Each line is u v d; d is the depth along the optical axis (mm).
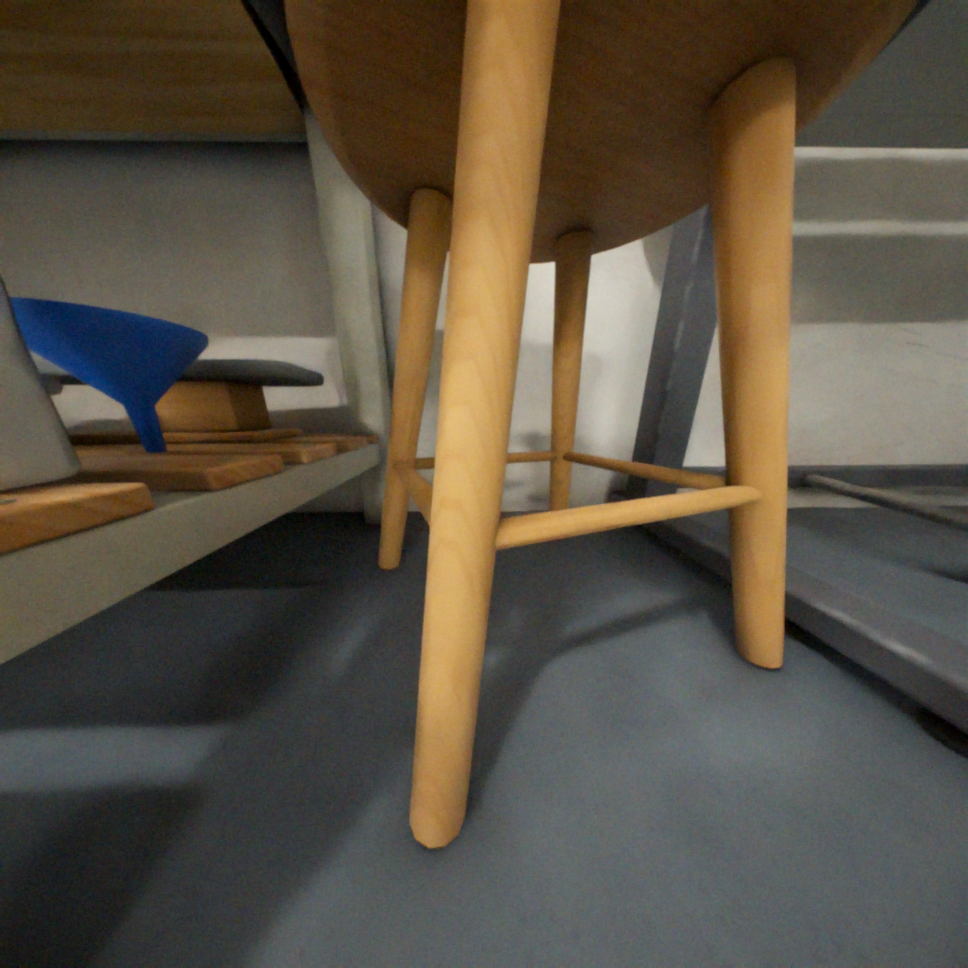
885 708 191
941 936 108
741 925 110
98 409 516
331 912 114
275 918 113
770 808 143
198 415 333
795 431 553
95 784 154
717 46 130
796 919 112
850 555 398
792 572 271
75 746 172
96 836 135
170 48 279
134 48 278
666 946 106
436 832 127
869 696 200
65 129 356
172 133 367
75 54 283
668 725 182
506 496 587
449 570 113
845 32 126
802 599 238
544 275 463
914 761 162
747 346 169
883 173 426
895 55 254
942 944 106
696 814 141
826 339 499
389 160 187
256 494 201
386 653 238
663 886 120
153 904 116
